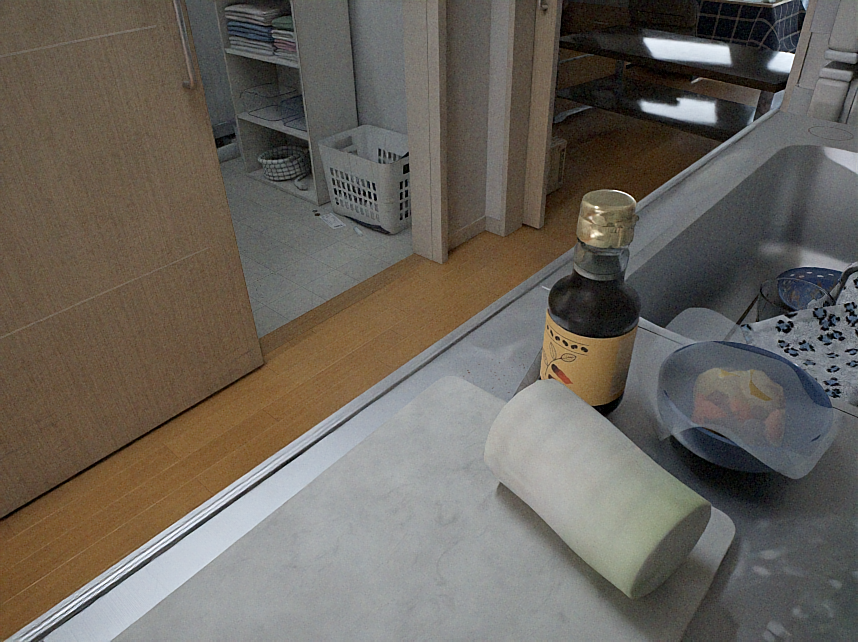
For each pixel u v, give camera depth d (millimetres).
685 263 661
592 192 353
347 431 407
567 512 290
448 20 1903
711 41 3197
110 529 1361
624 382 400
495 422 323
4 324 1230
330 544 322
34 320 1272
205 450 1549
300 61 2350
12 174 1142
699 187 708
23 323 1257
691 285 704
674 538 271
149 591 316
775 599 304
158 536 343
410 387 440
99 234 1308
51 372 1340
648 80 4235
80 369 1388
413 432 387
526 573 306
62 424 1404
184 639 282
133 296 1420
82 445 1462
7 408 1296
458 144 2165
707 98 3324
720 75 2690
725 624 295
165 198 1389
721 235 728
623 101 3296
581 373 383
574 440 299
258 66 2802
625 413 414
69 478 1482
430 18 1814
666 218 646
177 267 1477
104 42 1174
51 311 1292
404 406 425
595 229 343
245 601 297
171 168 1373
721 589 310
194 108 1360
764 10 4476
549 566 309
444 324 1964
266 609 294
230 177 2982
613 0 5150
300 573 309
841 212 832
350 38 2481
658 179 2853
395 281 2178
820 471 369
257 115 2788
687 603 291
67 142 1193
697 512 272
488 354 469
